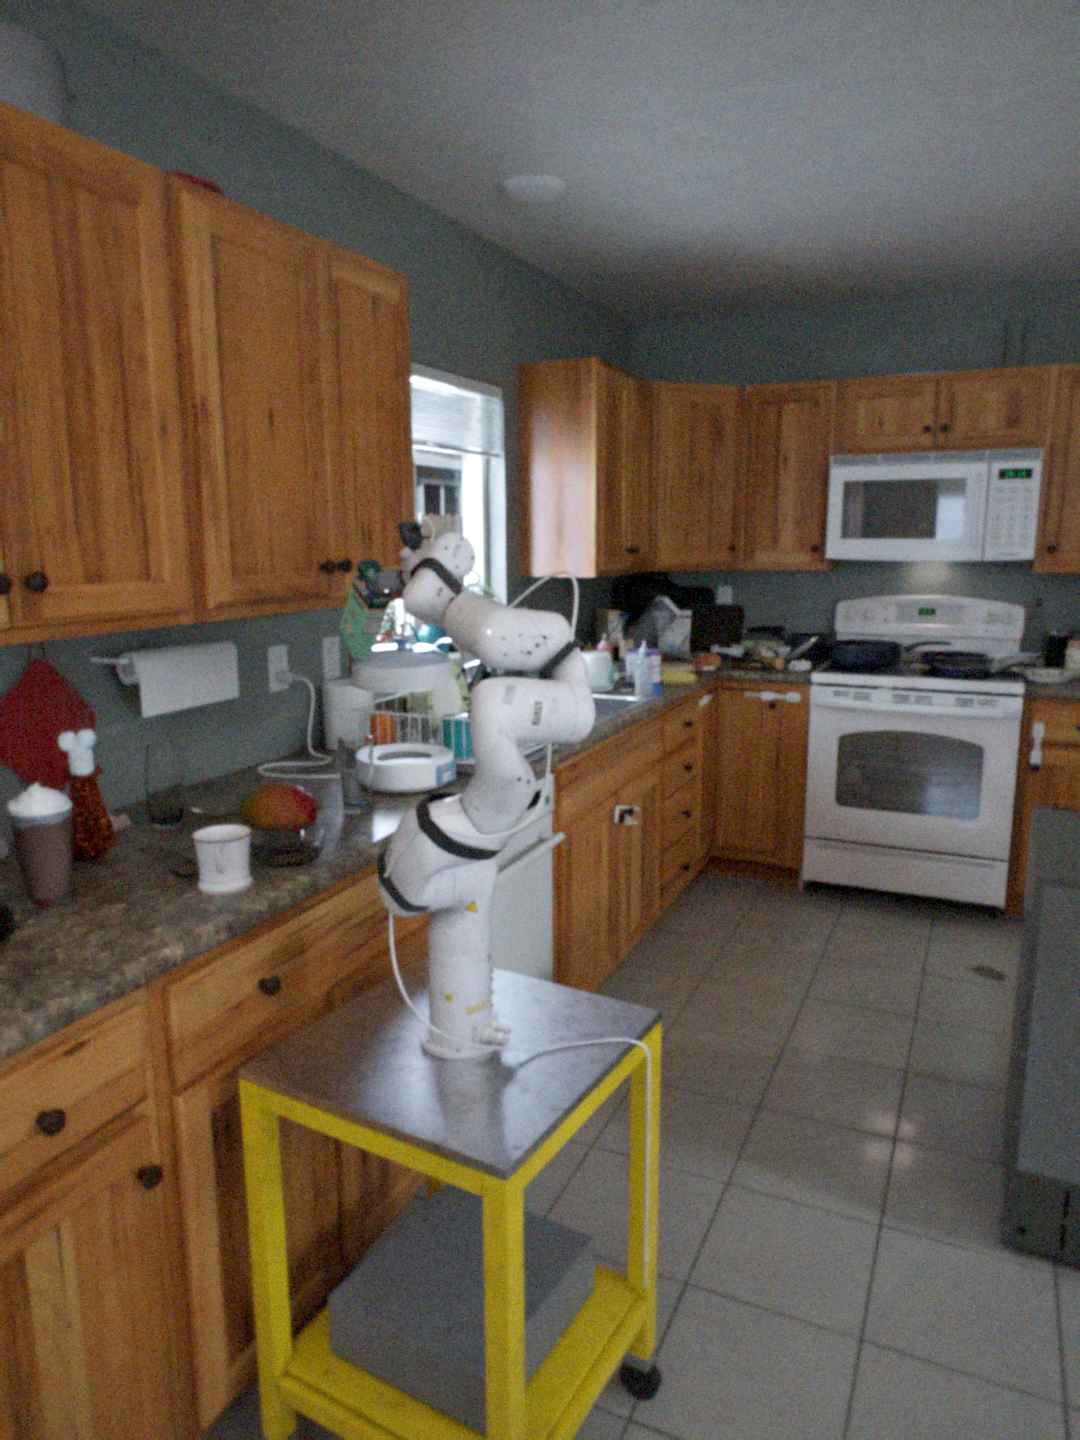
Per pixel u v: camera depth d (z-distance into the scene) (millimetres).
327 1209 1736
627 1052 1468
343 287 2086
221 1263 1497
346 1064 1420
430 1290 1513
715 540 4171
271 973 1548
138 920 1439
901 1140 2407
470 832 1307
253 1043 1535
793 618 4485
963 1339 1811
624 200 2903
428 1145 1241
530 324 3611
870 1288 1937
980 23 1901
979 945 3538
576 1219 2133
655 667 3520
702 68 2080
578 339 4019
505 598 3590
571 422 3496
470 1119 1285
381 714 2425
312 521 2040
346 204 2580
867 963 3391
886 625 4221
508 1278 1209
